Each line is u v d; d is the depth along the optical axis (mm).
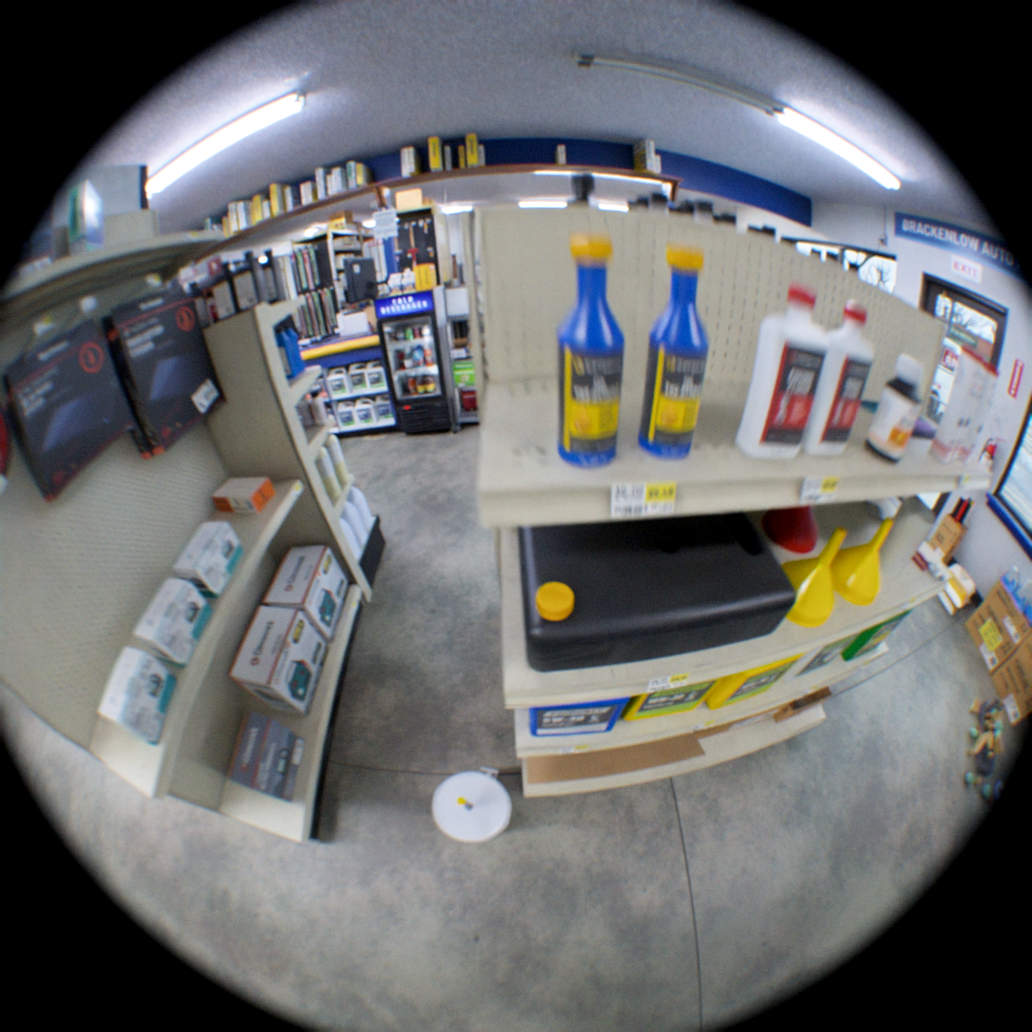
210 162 946
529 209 391
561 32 529
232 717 1017
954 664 915
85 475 509
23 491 276
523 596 483
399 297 2414
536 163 2203
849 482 335
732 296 464
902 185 680
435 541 2136
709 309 483
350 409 3133
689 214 603
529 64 840
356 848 842
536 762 792
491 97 1236
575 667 468
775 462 346
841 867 484
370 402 3142
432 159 1932
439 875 793
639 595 453
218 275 882
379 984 369
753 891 575
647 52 597
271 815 777
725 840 784
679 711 710
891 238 1303
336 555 1559
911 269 1256
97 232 251
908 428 299
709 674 486
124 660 464
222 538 843
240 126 693
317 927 527
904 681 1014
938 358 446
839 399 306
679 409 316
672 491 327
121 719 354
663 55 591
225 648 1091
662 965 423
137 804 646
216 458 1146
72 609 424
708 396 499
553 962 503
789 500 341
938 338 415
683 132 1523
